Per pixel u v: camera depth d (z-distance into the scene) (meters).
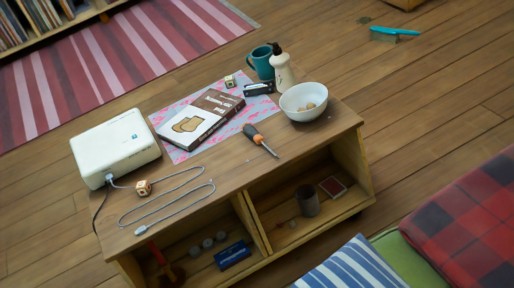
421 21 2.684
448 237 1.108
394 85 2.345
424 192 1.839
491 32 2.444
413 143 2.037
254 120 1.698
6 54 3.630
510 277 1.004
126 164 1.623
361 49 2.642
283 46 2.882
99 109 2.921
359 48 2.654
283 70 1.709
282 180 1.912
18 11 3.886
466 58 2.348
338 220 1.739
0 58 3.910
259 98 1.785
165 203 1.515
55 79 3.355
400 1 2.772
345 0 3.087
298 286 1.025
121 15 3.871
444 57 2.399
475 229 1.105
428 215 1.155
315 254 1.768
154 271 1.778
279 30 3.033
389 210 1.822
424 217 1.154
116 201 1.583
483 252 1.059
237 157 1.582
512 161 1.204
